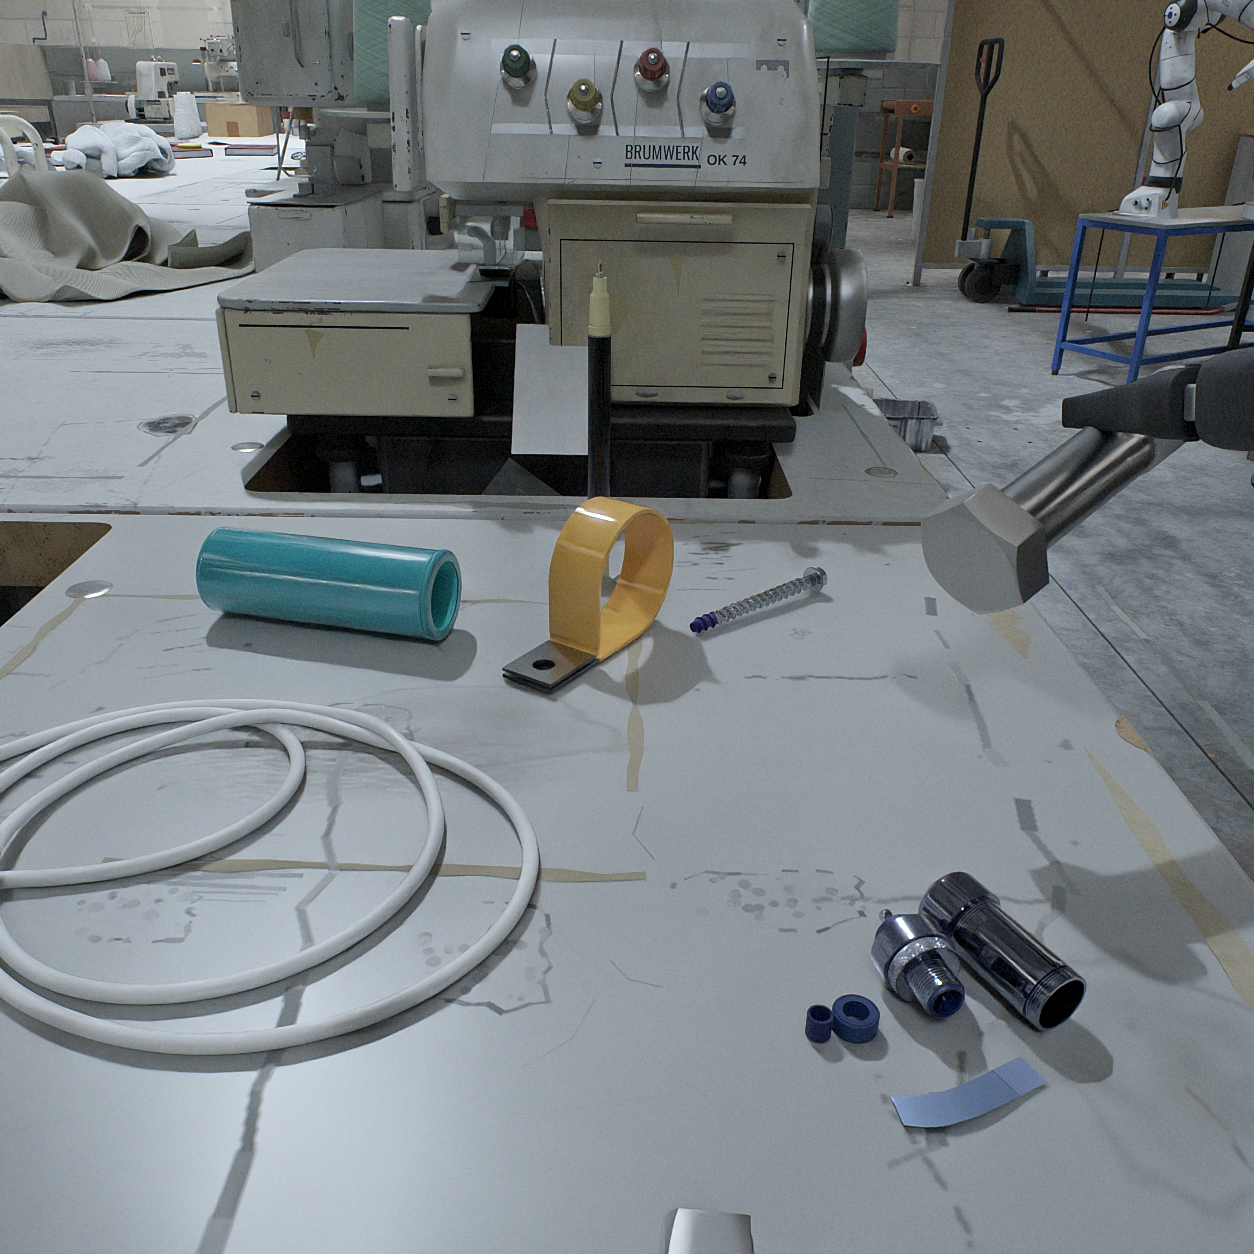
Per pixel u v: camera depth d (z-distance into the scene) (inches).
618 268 28.53
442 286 29.23
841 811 15.51
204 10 377.07
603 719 17.63
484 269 30.35
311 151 45.56
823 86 36.95
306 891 13.79
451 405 28.31
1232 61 230.91
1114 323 214.83
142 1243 9.61
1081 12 226.85
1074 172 240.04
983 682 18.95
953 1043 11.78
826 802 15.70
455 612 20.25
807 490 27.79
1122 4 226.28
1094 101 234.02
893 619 21.13
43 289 48.65
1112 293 225.96
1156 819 15.47
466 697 18.18
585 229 28.11
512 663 18.76
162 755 16.48
